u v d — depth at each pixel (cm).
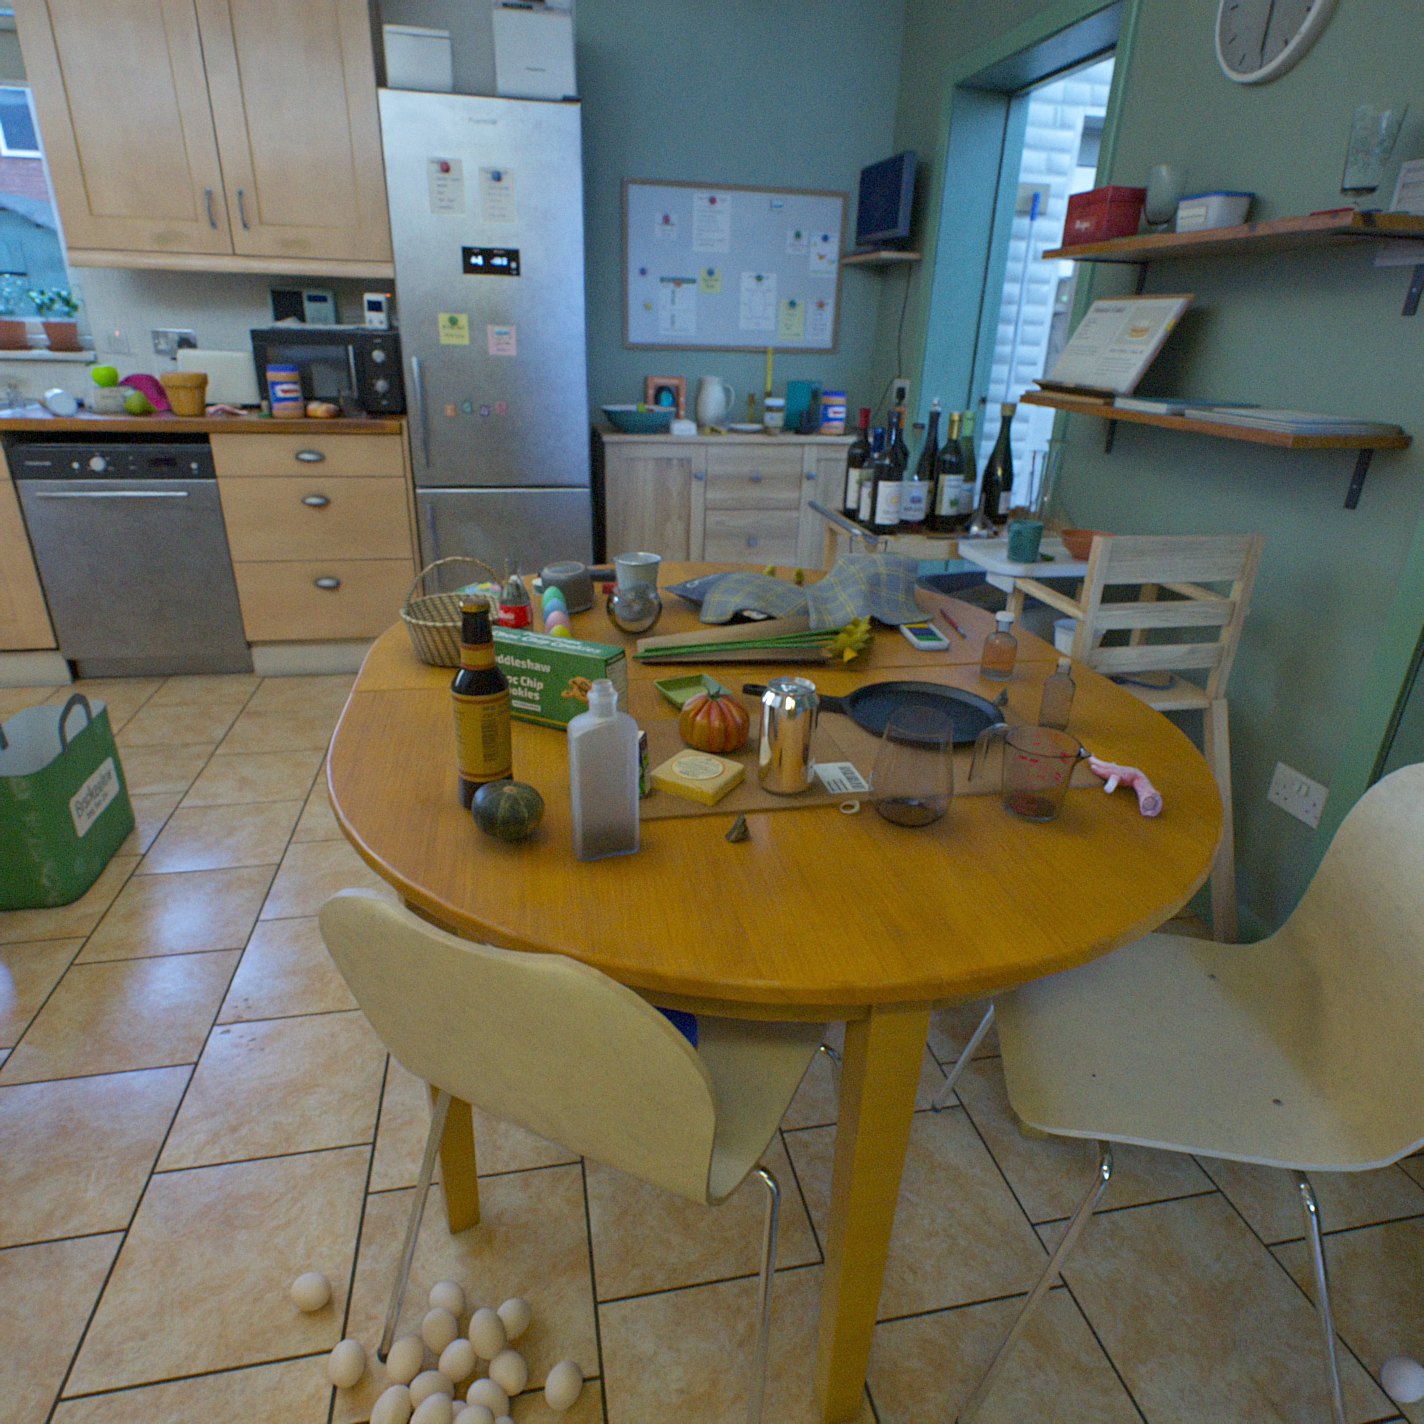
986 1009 181.3
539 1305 124.2
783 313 372.8
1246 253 188.0
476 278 287.3
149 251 296.5
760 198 354.5
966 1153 149.4
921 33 328.4
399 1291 115.4
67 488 293.9
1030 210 347.2
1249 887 198.2
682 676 140.3
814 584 174.0
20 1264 127.3
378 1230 133.7
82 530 299.5
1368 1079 102.6
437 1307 120.4
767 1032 110.4
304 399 312.5
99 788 215.6
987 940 81.4
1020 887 89.4
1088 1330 123.4
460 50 317.8
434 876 88.0
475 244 283.6
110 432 323.7
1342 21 165.7
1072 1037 111.4
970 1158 148.5
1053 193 347.9
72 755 204.5
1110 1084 104.4
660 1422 111.5
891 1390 115.6
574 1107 80.8
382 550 320.5
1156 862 94.4
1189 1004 117.8
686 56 332.0
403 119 267.4
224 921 199.9
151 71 277.8
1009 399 368.7
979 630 166.2
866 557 174.5
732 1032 110.4
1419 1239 137.5
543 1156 146.3
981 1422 112.5
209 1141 147.0
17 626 306.2
